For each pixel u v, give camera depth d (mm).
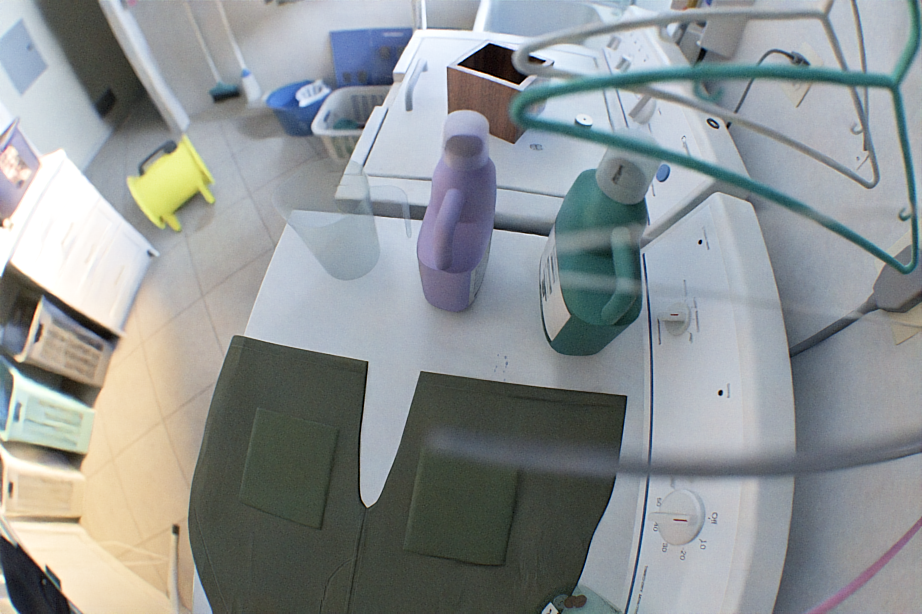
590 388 460
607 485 401
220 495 394
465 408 451
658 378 433
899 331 182
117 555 971
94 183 2067
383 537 382
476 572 361
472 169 355
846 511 198
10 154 623
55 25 1152
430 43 848
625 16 704
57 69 1438
